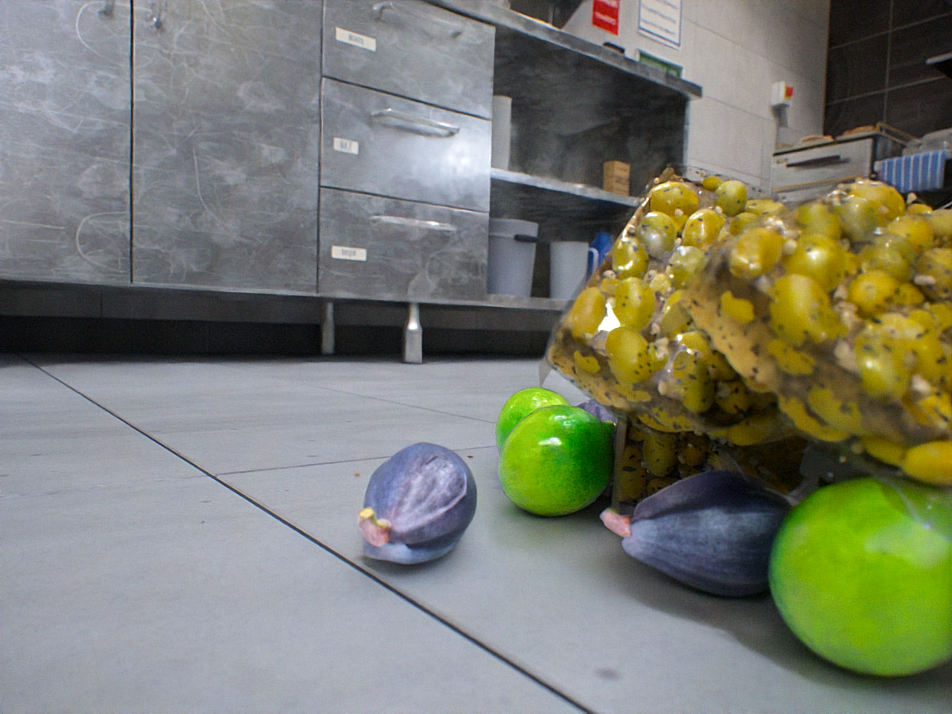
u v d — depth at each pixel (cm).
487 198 172.6
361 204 151.7
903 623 17.2
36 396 78.7
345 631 21.1
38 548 27.8
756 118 347.3
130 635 20.4
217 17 131.0
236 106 134.1
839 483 20.0
